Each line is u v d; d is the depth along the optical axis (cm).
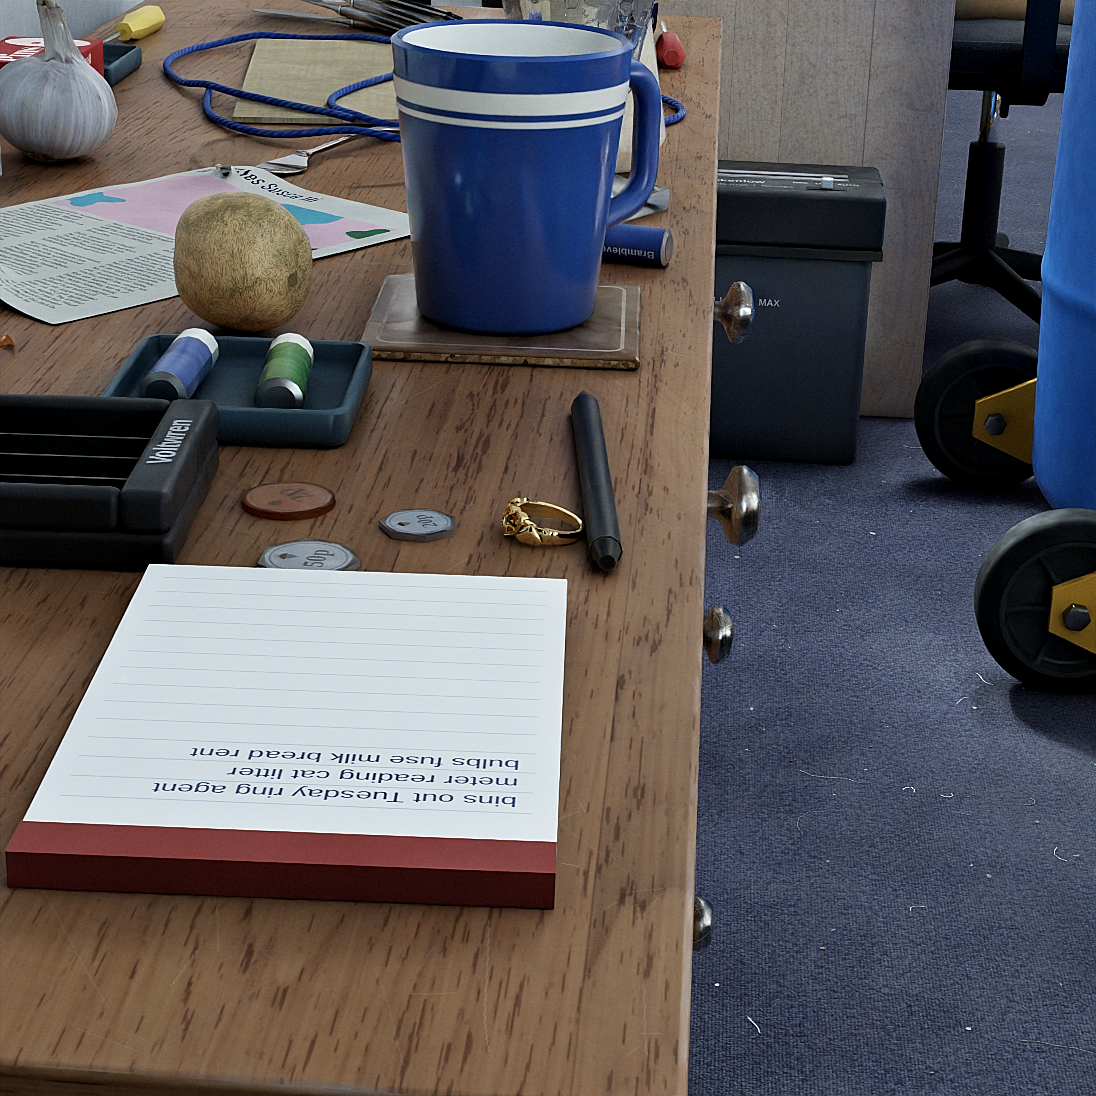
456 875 43.7
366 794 46.5
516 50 81.0
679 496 65.4
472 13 148.3
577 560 60.6
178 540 59.6
